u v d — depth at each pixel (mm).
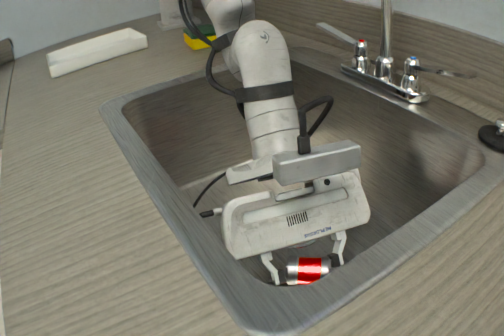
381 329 230
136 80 664
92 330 246
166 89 613
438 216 310
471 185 339
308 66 640
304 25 782
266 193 468
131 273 292
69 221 351
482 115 460
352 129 596
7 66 979
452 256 273
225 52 537
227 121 700
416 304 242
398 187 544
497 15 417
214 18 508
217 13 498
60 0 1046
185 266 295
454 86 518
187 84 628
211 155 712
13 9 970
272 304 257
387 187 565
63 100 633
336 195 498
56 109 601
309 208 489
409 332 225
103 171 420
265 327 240
